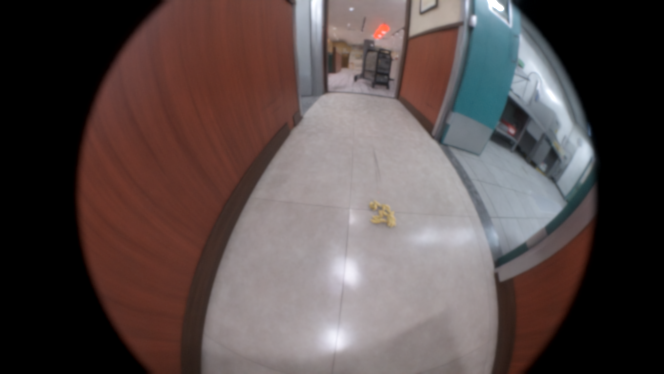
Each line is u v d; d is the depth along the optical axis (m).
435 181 0.667
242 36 0.258
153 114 0.115
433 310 0.300
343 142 0.867
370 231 0.494
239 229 0.480
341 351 0.244
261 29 0.319
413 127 1.112
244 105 0.450
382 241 0.469
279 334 0.267
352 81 2.982
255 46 0.353
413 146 0.883
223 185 0.428
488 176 0.739
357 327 0.294
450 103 0.719
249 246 0.441
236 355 0.185
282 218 0.521
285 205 0.559
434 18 0.433
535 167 1.137
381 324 0.295
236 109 0.413
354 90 2.068
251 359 0.191
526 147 1.155
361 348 0.249
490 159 0.928
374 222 0.509
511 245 0.382
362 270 0.407
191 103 0.218
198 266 0.287
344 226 0.507
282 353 0.227
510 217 0.495
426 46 0.762
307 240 0.470
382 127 1.047
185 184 0.263
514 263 0.236
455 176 0.705
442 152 0.871
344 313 0.322
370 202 0.576
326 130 0.975
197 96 0.228
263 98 0.562
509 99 0.937
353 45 8.040
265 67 0.485
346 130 0.980
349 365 0.212
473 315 0.245
